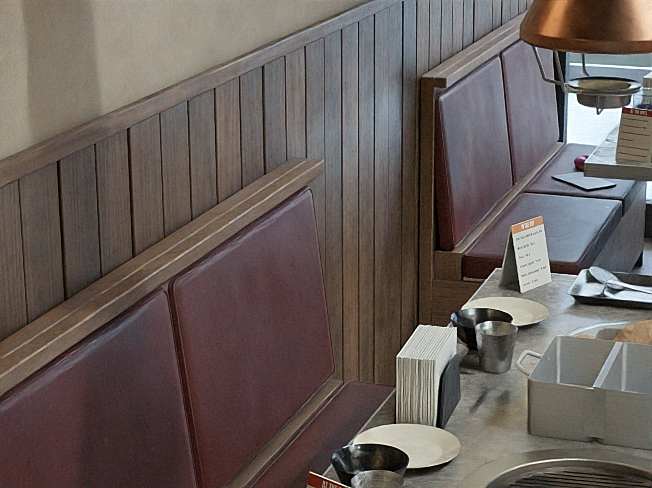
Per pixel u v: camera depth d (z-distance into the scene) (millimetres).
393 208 4325
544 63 5670
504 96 5160
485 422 2635
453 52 4768
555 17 2073
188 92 2977
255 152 3339
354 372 4119
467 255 4546
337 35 3762
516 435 2583
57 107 2551
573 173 5391
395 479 2269
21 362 2328
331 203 3829
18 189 2438
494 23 5229
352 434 3325
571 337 2749
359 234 4056
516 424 2626
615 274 3332
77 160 2601
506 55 5172
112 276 2713
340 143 3853
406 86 4334
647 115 4340
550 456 2496
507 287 3315
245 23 3258
